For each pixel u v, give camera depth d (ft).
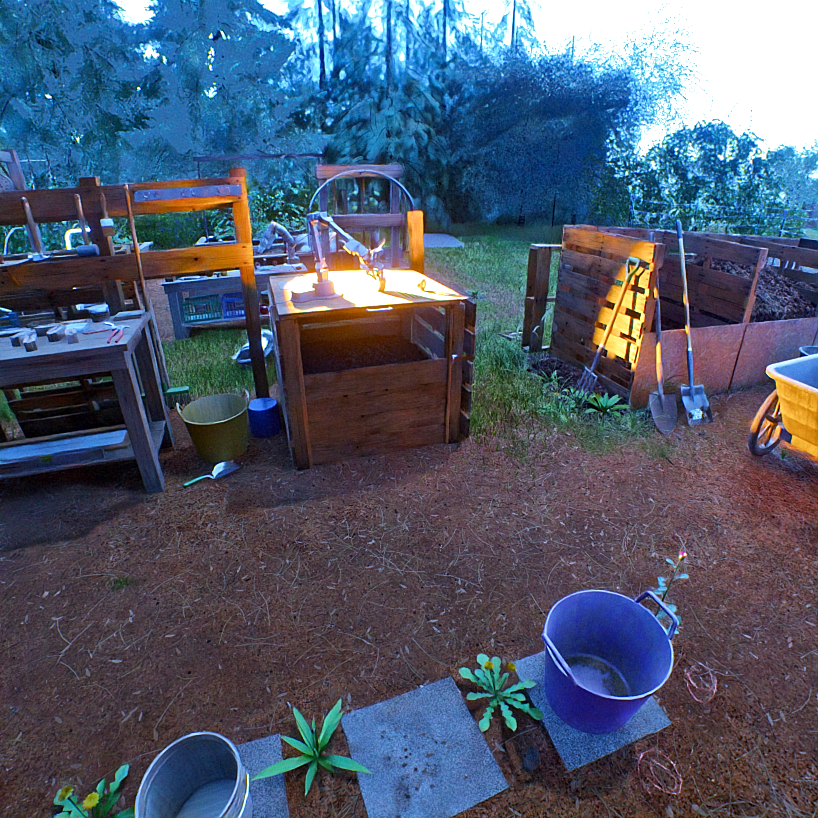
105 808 3.530
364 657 5.130
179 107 37.638
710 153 51.664
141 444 7.351
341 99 44.743
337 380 8.182
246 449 9.195
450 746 4.196
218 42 37.848
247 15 39.836
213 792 3.720
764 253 10.576
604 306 11.463
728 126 51.394
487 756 4.105
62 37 35.958
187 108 39.473
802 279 13.071
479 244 39.440
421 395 8.917
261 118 39.542
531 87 38.034
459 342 8.634
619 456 9.087
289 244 16.359
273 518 7.332
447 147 45.122
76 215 7.581
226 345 14.915
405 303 7.901
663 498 7.864
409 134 46.259
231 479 8.252
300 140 42.651
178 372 12.785
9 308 7.875
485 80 40.263
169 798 3.463
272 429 9.620
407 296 8.308
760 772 3.867
